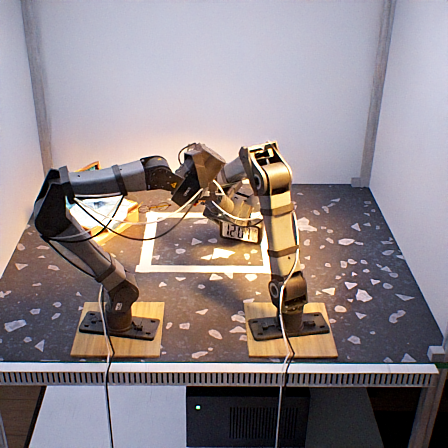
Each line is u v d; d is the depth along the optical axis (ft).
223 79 6.934
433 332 5.179
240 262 6.077
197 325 5.255
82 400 7.259
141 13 6.593
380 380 4.843
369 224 6.711
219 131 7.232
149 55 6.808
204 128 7.216
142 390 7.396
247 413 6.421
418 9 5.760
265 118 7.153
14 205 6.268
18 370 4.806
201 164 4.550
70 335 5.144
